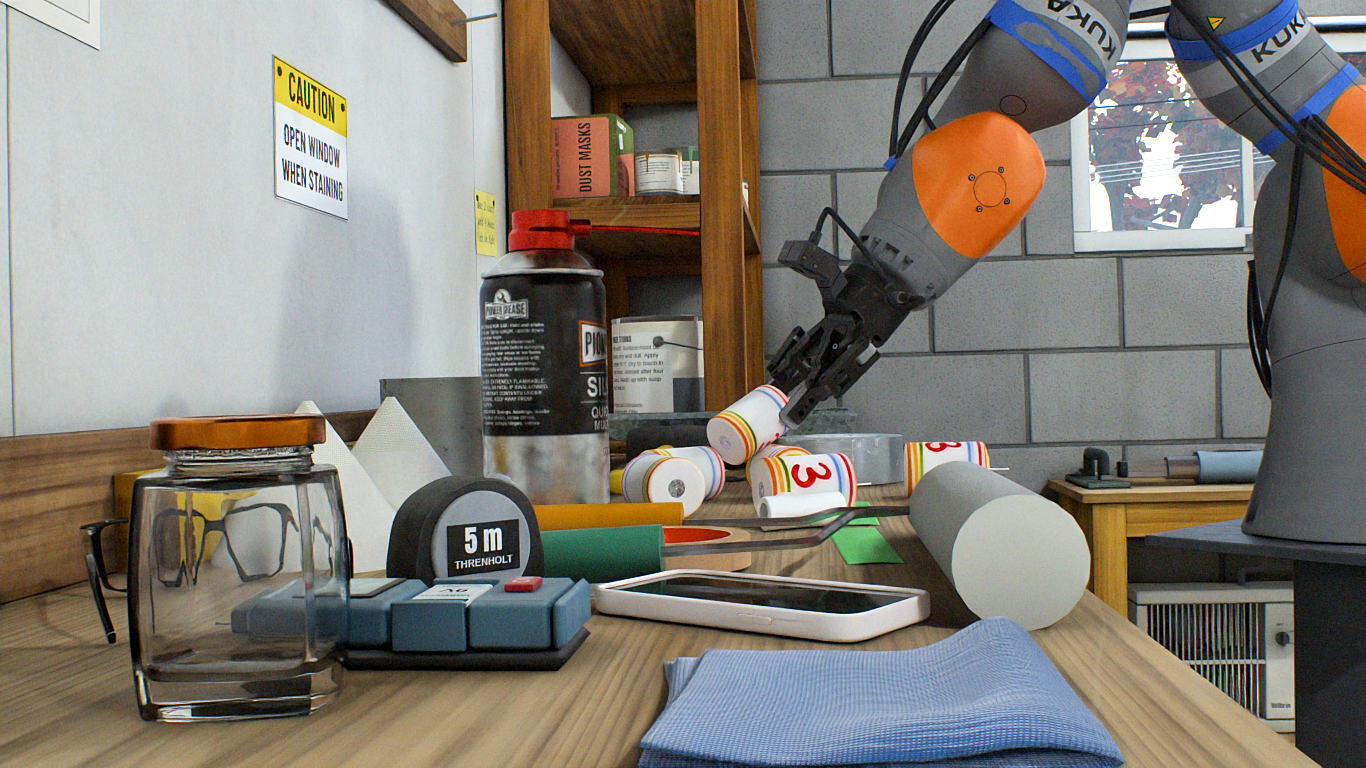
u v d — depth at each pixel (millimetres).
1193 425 2742
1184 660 2612
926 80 2794
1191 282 2741
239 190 1040
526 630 499
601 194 2023
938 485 703
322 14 1231
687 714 401
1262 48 1311
